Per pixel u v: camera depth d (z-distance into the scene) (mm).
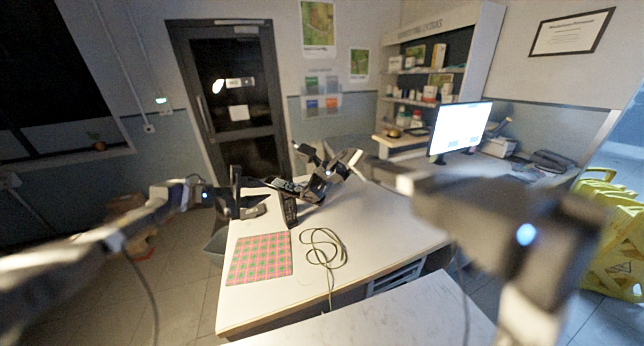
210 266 1507
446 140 966
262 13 1632
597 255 1018
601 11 805
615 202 1049
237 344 359
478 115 978
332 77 2126
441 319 382
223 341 1022
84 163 1609
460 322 372
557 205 113
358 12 1913
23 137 1459
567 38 940
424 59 1918
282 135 2257
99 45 1317
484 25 1164
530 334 103
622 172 2502
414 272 900
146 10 1335
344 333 373
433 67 1610
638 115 2790
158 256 1597
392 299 432
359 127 2579
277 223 734
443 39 1660
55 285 120
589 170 1239
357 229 686
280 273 530
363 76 2268
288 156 2396
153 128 1697
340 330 379
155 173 1896
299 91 2085
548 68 1053
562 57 983
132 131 1657
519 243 102
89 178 1675
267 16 1657
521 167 989
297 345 357
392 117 2639
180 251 1652
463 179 185
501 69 1298
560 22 950
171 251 1652
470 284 1255
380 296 441
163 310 1175
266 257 583
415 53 2010
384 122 2420
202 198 395
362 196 876
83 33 1252
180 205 347
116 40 1344
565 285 95
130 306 1191
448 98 1549
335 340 362
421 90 2057
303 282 506
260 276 522
